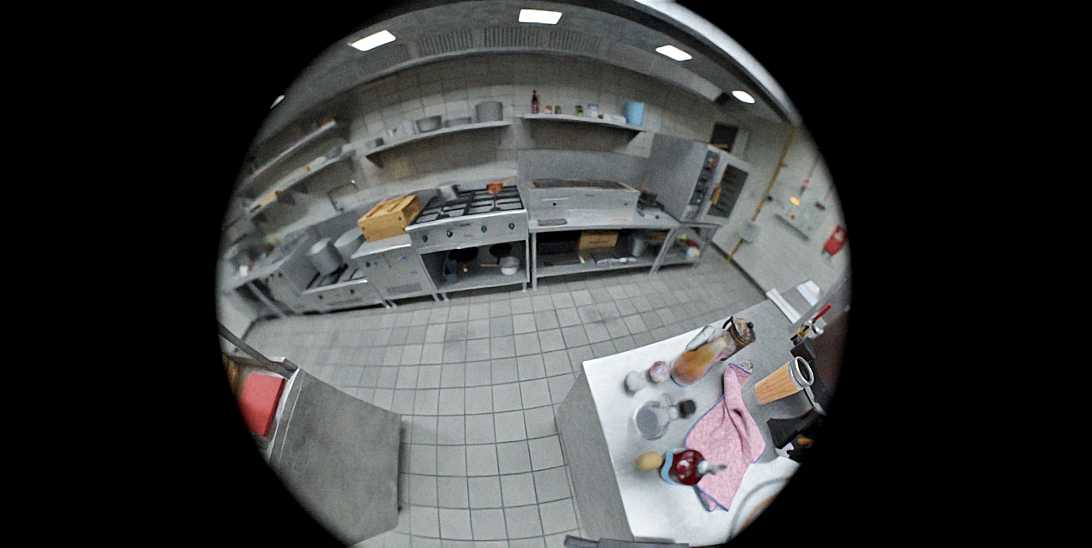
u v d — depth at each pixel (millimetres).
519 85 1106
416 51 665
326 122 749
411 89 940
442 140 1331
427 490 701
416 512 589
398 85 879
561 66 1009
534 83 1106
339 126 867
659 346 471
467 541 514
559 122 1382
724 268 2178
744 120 1182
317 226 1441
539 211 1406
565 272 1766
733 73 452
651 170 1696
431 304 1756
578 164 1672
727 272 2111
